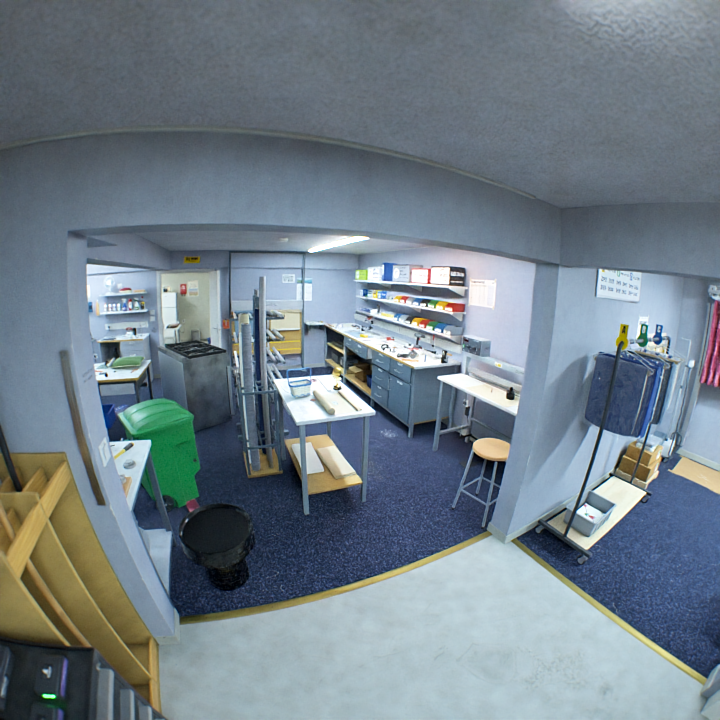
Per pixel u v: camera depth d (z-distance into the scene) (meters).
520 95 0.617
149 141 0.769
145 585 1.040
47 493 0.654
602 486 2.505
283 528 2.240
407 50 0.506
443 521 2.401
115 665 0.750
